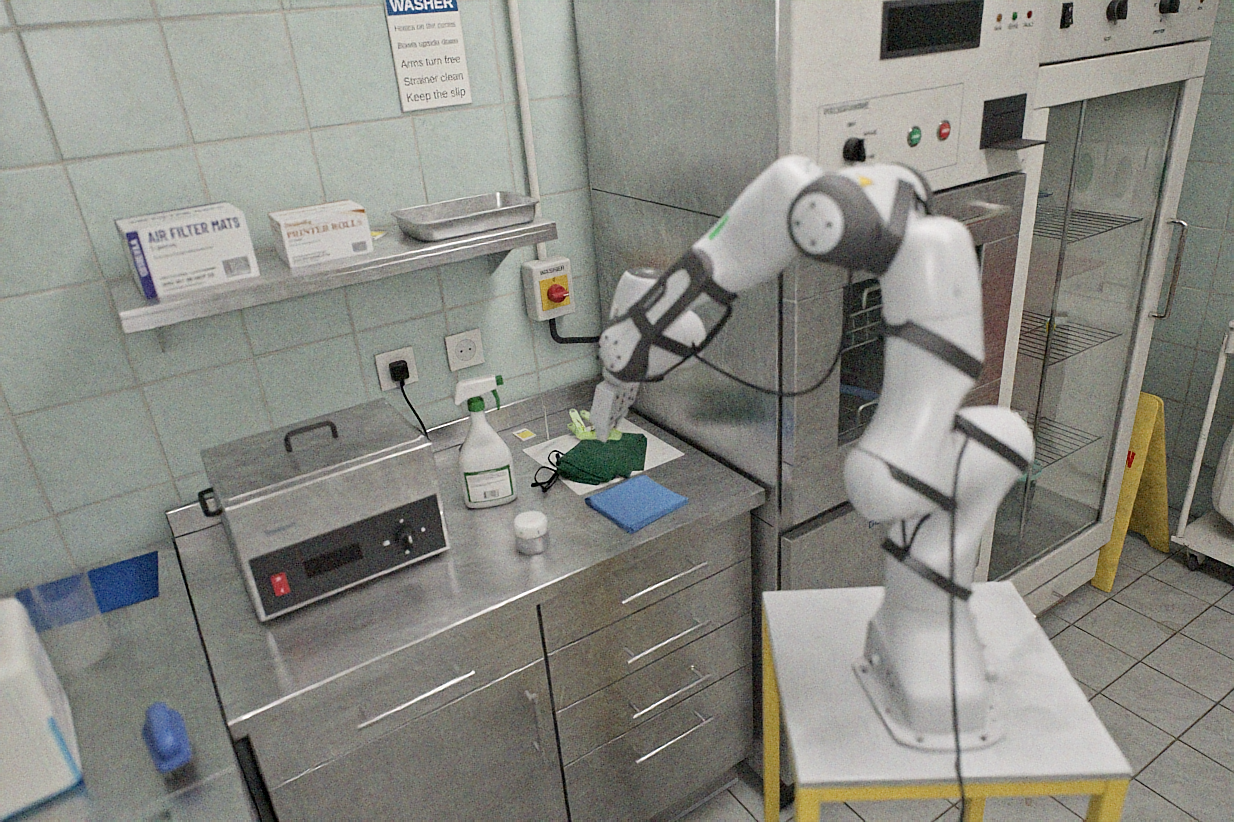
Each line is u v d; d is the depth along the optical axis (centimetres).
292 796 134.5
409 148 169.6
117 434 157.2
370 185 167.7
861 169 98.9
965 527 105.4
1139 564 279.1
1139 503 281.2
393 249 153.6
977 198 165.0
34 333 145.0
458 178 177.1
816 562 175.6
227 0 144.8
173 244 134.4
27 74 133.5
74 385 150.8
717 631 179.5
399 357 181.5
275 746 129.9
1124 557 283.1
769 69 135.2
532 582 145.4
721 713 189.6
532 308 192.4
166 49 142.5
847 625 128.7
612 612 160.5
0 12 129.4
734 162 148.8
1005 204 170.5
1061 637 250.8
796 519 166.3
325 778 136.9
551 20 177.1
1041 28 160.2
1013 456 102.2
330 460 141.0
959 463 97.5
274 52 151.2
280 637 137.0
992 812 199.5
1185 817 194.5
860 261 97.3
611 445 182.5
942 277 94.3
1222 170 262.9
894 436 99.2
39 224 140.5
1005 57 157.3
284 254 148.0
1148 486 274.4
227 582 152.3
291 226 144.5
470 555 154.3
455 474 182.9
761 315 154.7
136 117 143.1
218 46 146.3
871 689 115.2
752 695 193.8
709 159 154.4
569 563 149.7
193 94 146.5
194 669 131.5
